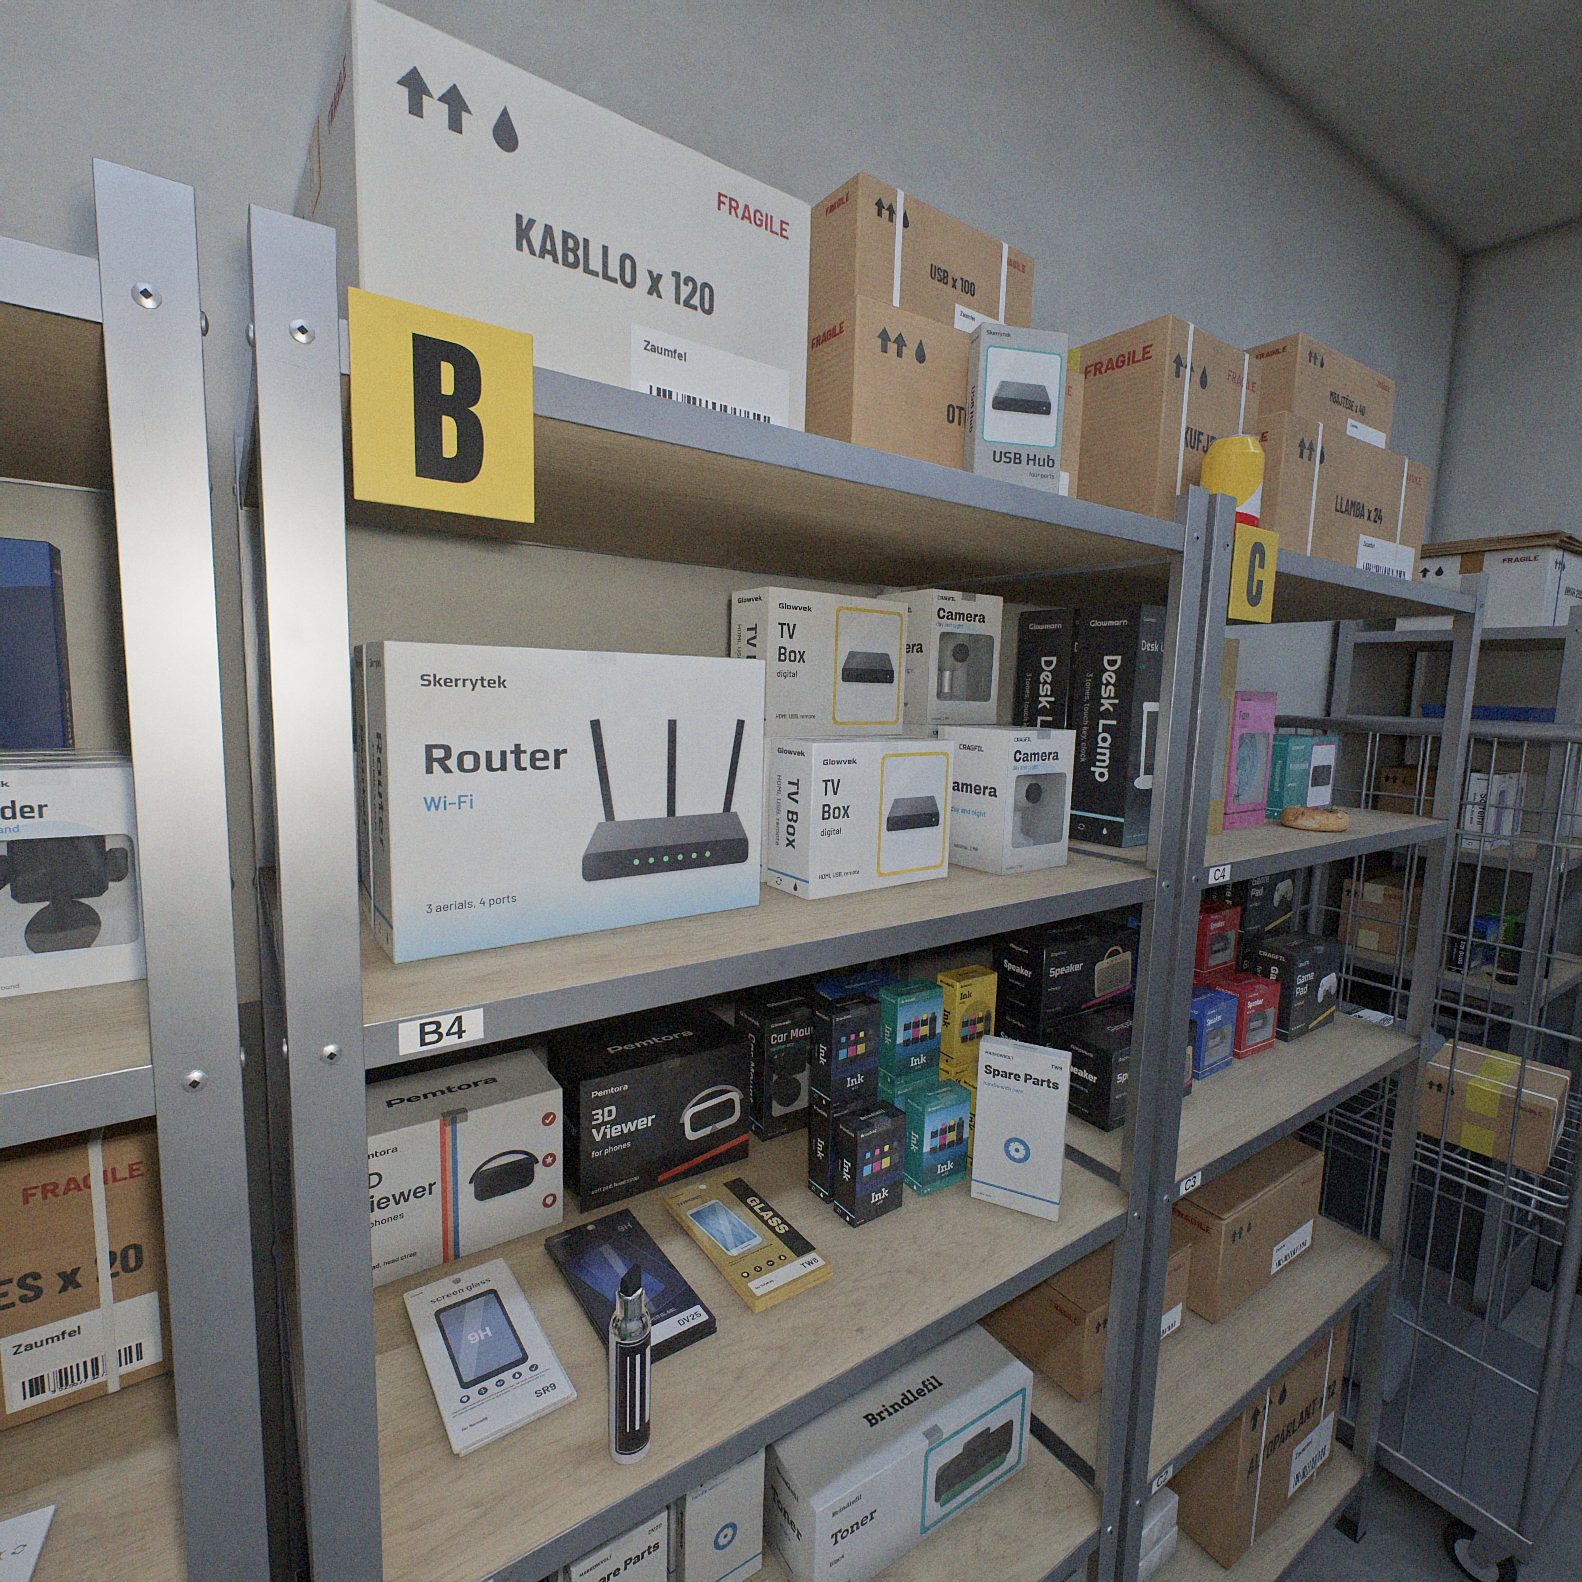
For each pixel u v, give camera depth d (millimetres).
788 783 745
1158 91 1445
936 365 745
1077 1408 1121
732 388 612
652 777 634
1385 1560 1473
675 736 642
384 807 538
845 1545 870
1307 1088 1214
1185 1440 1078
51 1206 611
